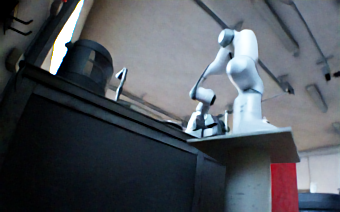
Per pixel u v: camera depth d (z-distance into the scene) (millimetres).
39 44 1054
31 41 969
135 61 4037
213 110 5581
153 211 656
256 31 2941
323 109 4560
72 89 553
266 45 3166
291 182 1262
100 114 605
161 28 3161
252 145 605
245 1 2501
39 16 891
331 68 3330
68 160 520
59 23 1159
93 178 554
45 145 488
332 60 3146
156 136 728
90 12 2964
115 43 3603
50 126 507
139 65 4145
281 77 3800
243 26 2897
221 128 892
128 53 3831
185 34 3219
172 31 3194
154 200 669
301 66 3459
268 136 522
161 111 5589
